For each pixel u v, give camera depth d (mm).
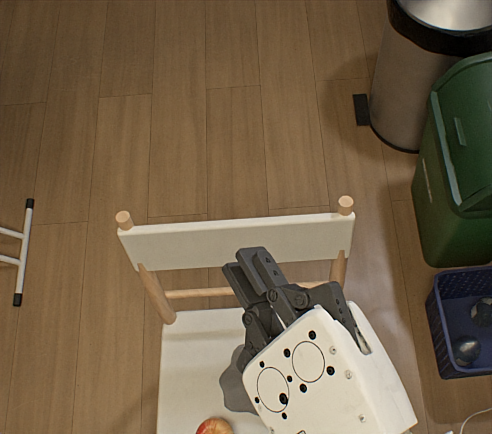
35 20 2227
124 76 2078
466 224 1372
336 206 1804
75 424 1562
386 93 1705
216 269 1736
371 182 1834
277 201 1824
